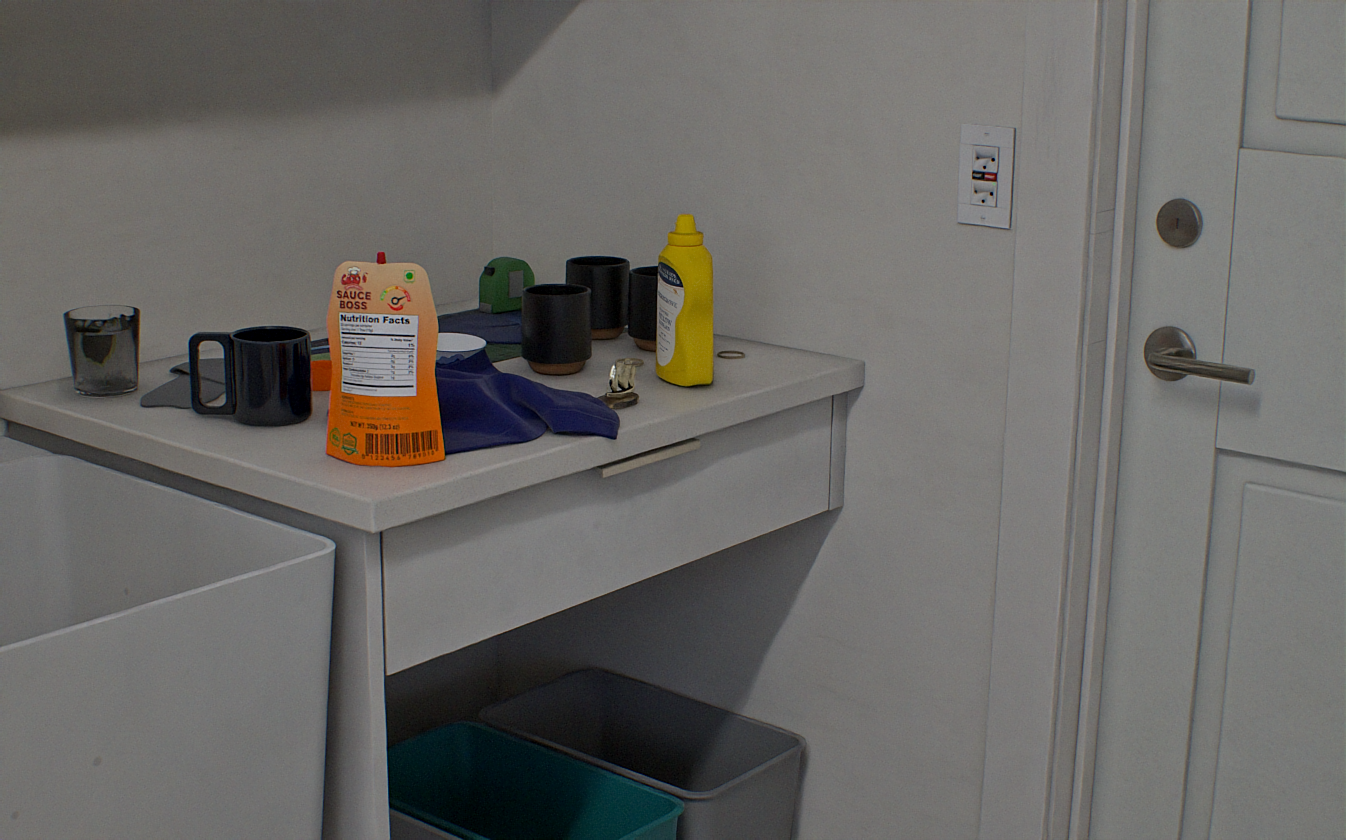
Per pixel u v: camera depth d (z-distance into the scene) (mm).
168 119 2233
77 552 2039
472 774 2513
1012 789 2287
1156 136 2120
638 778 2353
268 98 2343
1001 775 2294
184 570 1917
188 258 2290
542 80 2580
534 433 1944
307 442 1916
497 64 2628
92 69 2139
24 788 1526
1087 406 2159
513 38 2600
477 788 2512
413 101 2533
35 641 1505
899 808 2422
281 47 2345
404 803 2268
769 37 2332
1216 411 2135
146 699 1608
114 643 1568
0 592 2012
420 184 2568
